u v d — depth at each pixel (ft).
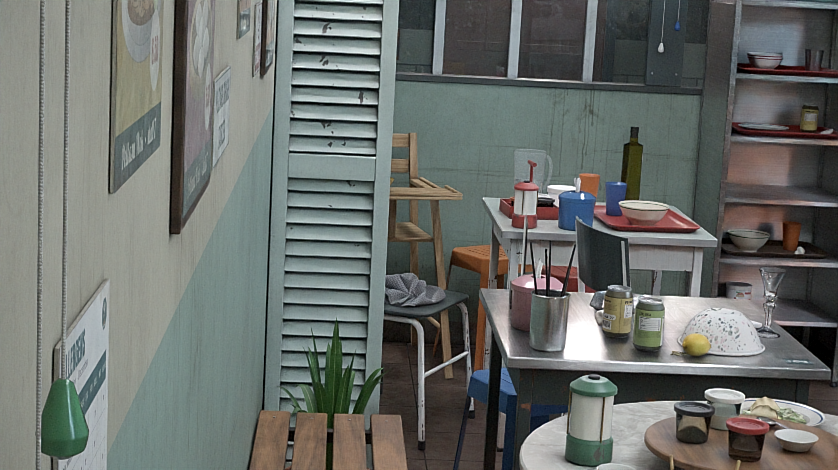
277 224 14.989
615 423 9.731
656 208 17.348
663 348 11.729
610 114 21.241
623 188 17.724
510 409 13.940
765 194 20.504
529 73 29.029
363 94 14.881
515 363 11.240
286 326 15.239
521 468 8.875
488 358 18.907
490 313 12.602
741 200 20.031
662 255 16.772
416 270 21.165
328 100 14.837
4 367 2.698
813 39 21.123
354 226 15.298
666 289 21.711
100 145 3.689
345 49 14.766
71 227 3.329
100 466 3.814
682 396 11.477
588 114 21.228
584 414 8.828
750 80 21.184
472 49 28.880
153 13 4.495
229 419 9.184
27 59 2.782
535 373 11.396
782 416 9.936
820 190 21.168
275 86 14.759
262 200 12.240
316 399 13.594
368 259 15.276
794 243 20.894
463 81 21.053
